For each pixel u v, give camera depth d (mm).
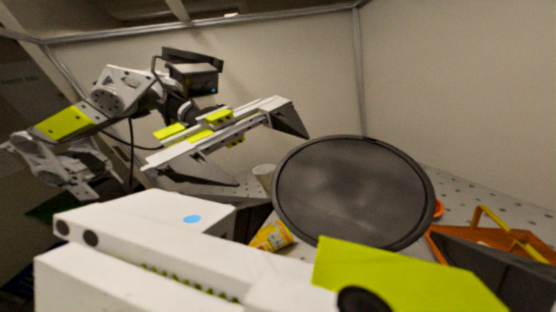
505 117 449
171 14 1285
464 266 79
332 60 811
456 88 522
